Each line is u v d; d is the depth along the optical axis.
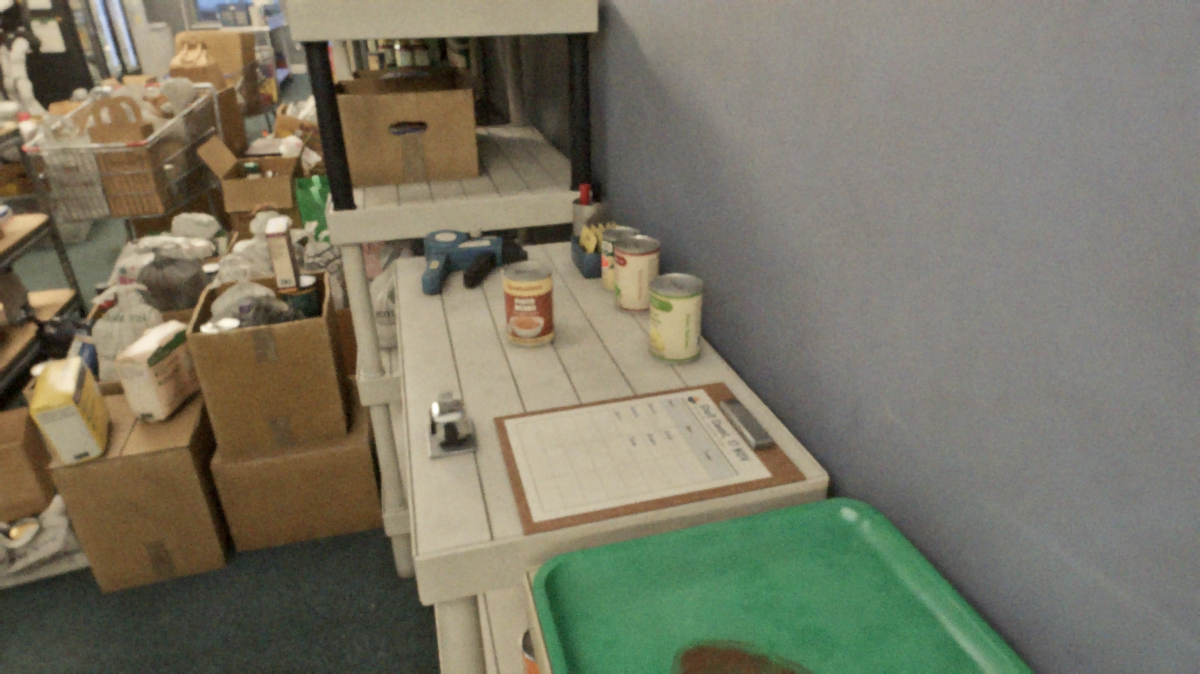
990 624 0.632
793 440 0.886
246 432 1.909
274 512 2.005
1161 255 0.446
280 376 1.865
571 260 1.451
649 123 1.306
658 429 0.899
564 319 1.202
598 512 0.762
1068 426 0.527
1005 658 0.574
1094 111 0.476
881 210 0.701
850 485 0.820
